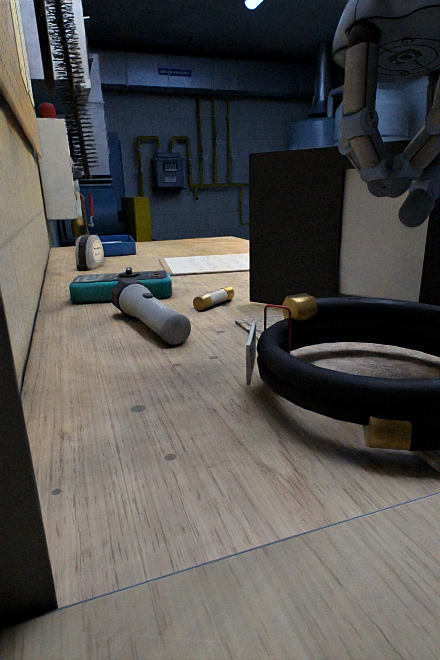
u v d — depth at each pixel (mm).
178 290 721
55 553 199
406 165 288
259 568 130
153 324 471
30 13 1426
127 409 329
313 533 143
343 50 302
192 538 205
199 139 4803
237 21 3761
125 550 199
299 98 5147
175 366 407
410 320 385
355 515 216
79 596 177
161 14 3569
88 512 224
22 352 427
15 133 689
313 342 398
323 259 532
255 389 355
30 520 113
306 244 540
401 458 260
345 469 252
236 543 201
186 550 198
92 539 206
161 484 243
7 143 549
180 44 4300
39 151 1121
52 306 640
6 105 604
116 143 3674
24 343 451
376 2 259
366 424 252
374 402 246
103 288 642
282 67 4677
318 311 390
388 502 225
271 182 547
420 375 363
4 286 369
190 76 4400
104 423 309
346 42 297
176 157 4665
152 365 411
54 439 291
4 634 113
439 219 445
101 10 3463
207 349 448
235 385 364
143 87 4363
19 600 118
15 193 563
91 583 183
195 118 4823
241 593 123
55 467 261
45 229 1279
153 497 233
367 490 234
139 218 2959
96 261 953
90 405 336
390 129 3658
